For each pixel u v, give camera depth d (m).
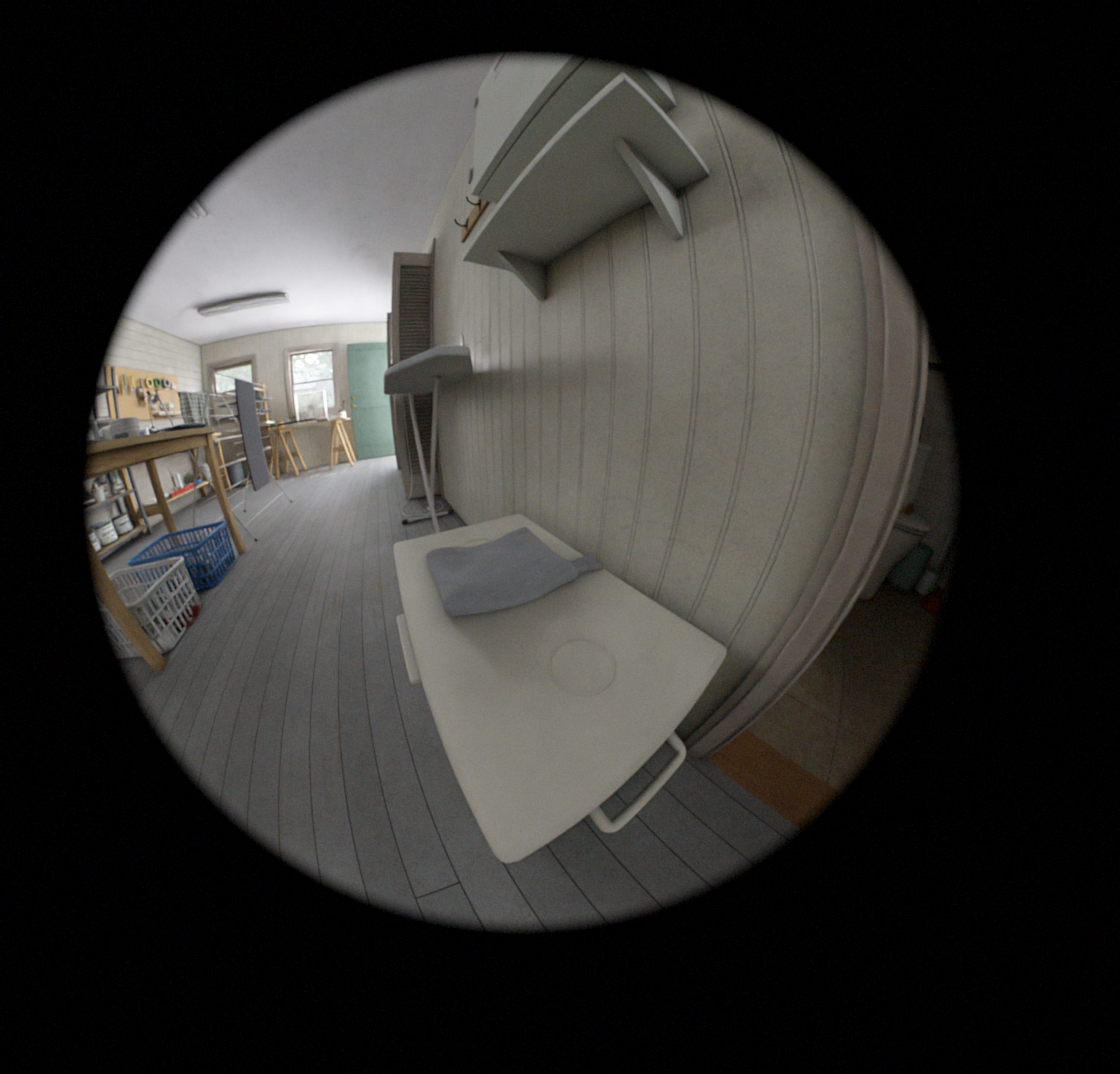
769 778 0.201
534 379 0.638
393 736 0.389
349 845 0.145
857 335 0.104
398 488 2.232
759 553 0.254
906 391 0.072
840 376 0.135
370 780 0.281
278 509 1.691
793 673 0.191
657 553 0.410
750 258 0.170
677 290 0.272
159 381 1.108
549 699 0.225
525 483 0.784
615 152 0.153
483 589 0.368
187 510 1.556
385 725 0.411
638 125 0.104
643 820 0.219
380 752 0.346
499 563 0.456
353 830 0.174
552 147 0.158
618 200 0.247
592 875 0.139
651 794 0.162
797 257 0.124
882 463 0.107
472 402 1.065
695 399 0.304
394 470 2.974
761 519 0.249
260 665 0.453
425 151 0.664
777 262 0.146
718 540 0.308
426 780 0.308
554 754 0.165
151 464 0.551
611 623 0.329
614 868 0.145
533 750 0.170
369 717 0.421
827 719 0.241
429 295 1.572
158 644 0.282
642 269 0.304
